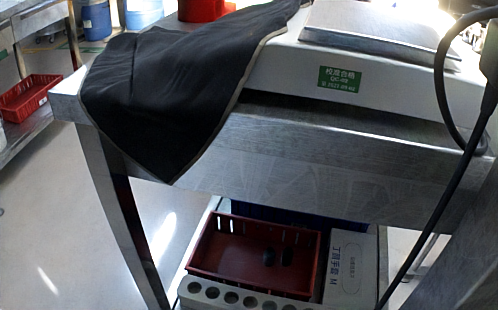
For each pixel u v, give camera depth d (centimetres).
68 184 134.6
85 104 32.2
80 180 137.1
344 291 71.4
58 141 160.1
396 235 118.1
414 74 25.1
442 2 202.5
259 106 30.2
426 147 26.3
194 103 29.6
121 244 51.8
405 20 31.5
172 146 32.4
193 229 119.4
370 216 40.1
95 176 42.4
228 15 40.0
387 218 39.6
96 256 106.5
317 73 27.5
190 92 29.5
